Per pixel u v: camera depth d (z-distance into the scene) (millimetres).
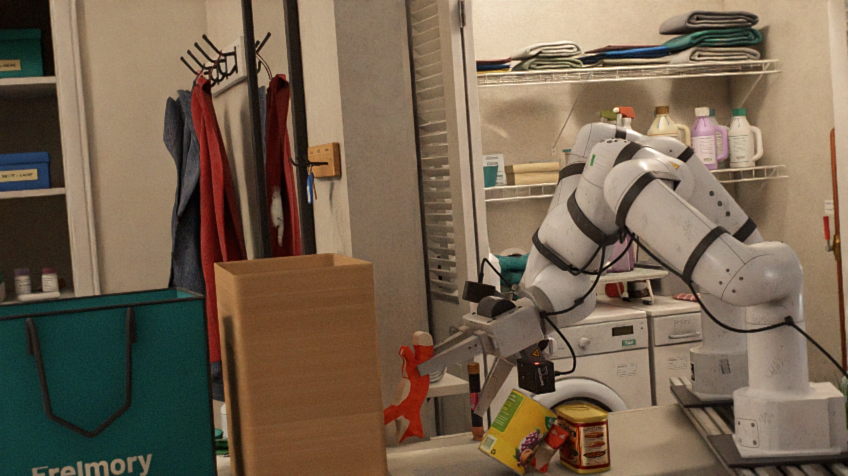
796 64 4594
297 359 1639
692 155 1943
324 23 2063
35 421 1590
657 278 4553
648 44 4936
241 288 1616
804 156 4595
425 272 3609
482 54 4723
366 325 1660
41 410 1592
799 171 4633
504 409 1771
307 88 2229
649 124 4947
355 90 2007
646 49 4521
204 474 1674
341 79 2000
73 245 3275
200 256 3083
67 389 1603
